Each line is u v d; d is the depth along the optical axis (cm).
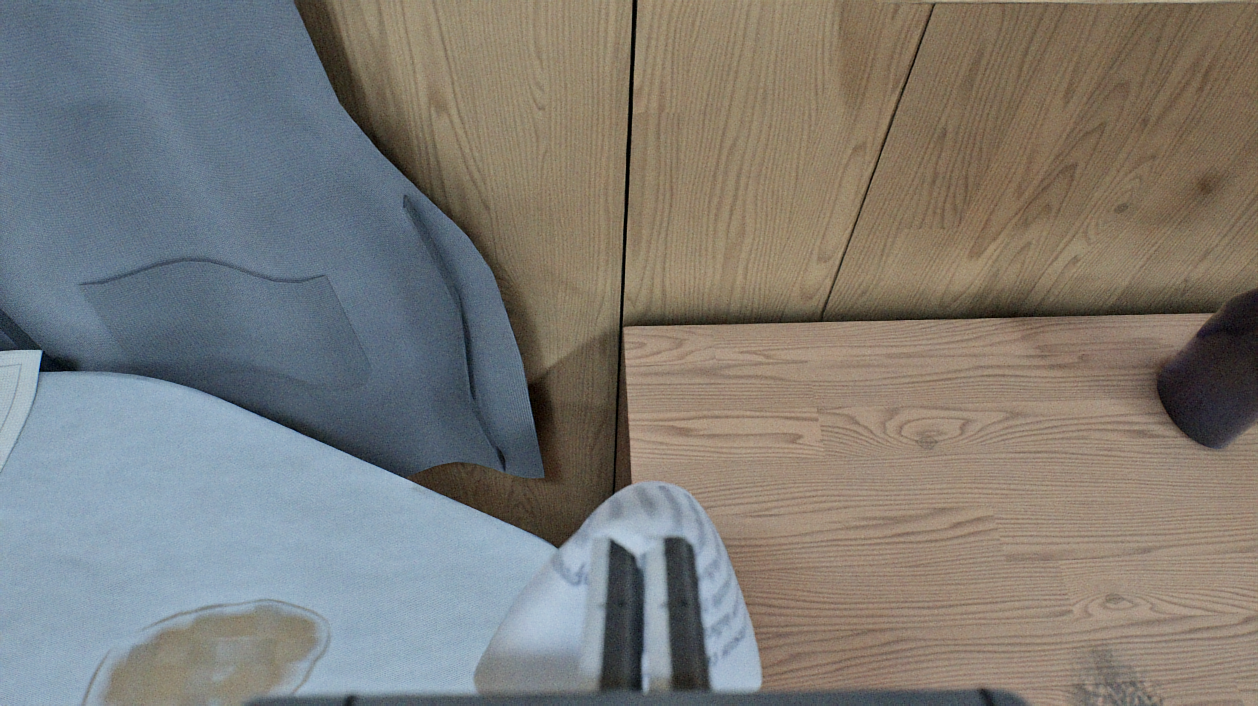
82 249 63.0
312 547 65.1
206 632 61.7
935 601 68.0
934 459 74.2
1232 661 66.6
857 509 71.6
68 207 59.6
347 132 56.4
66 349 74.8
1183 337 81.6
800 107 61.9
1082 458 74.8
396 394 83.3
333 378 77.7
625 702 11.0
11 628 61.4
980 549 70.3
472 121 61.4
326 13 53.8
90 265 64.4
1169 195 71.6
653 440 74.0
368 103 59.6
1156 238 76.1
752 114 62.2
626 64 58.1
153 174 59.8
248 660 60.9
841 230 73.0
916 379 78.1
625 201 70.5
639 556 16.7
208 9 49.2
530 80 58.8
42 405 70.1
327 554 64.9
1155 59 60.2
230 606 62.7
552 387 90.6
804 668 65.1
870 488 72.6
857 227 72.8
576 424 97.2
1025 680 65.3
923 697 11.0
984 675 65.3
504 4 54.0
